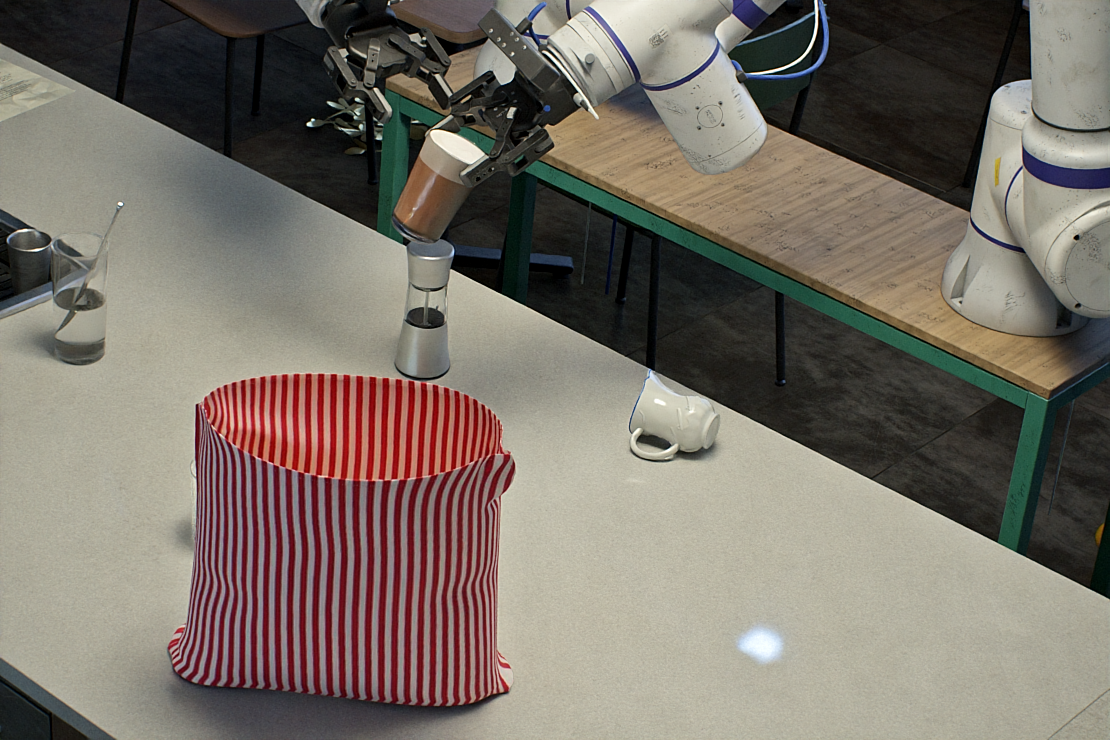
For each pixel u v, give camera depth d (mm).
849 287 3400
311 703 2610
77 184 3536
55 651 2643
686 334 5363
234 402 2567
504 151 2888
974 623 2829
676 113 2945
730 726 2637
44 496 2883
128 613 2711
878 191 3654
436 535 2476
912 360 5352
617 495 2988
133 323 3227
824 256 3470
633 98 3851
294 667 2575
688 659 2729
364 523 2447
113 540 2822
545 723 2615
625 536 2917
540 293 5459
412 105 3820
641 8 2871
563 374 3212
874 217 3583
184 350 3182
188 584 2765
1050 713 2700
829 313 3418
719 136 2957
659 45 2883
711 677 2706
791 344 5365
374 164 5802
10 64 3850
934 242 3534
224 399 2553
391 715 2605
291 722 2580
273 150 5930
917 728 2660
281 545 2480
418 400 2603
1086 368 3274
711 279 5578
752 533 2945
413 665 2566
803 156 3731
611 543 2903
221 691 2613
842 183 3666
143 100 6100
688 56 2901
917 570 2909
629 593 2823
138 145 3654
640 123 3778
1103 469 5047
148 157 3624
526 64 2817
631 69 2884
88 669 2623
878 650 2771
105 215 3465
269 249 3423
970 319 3347
